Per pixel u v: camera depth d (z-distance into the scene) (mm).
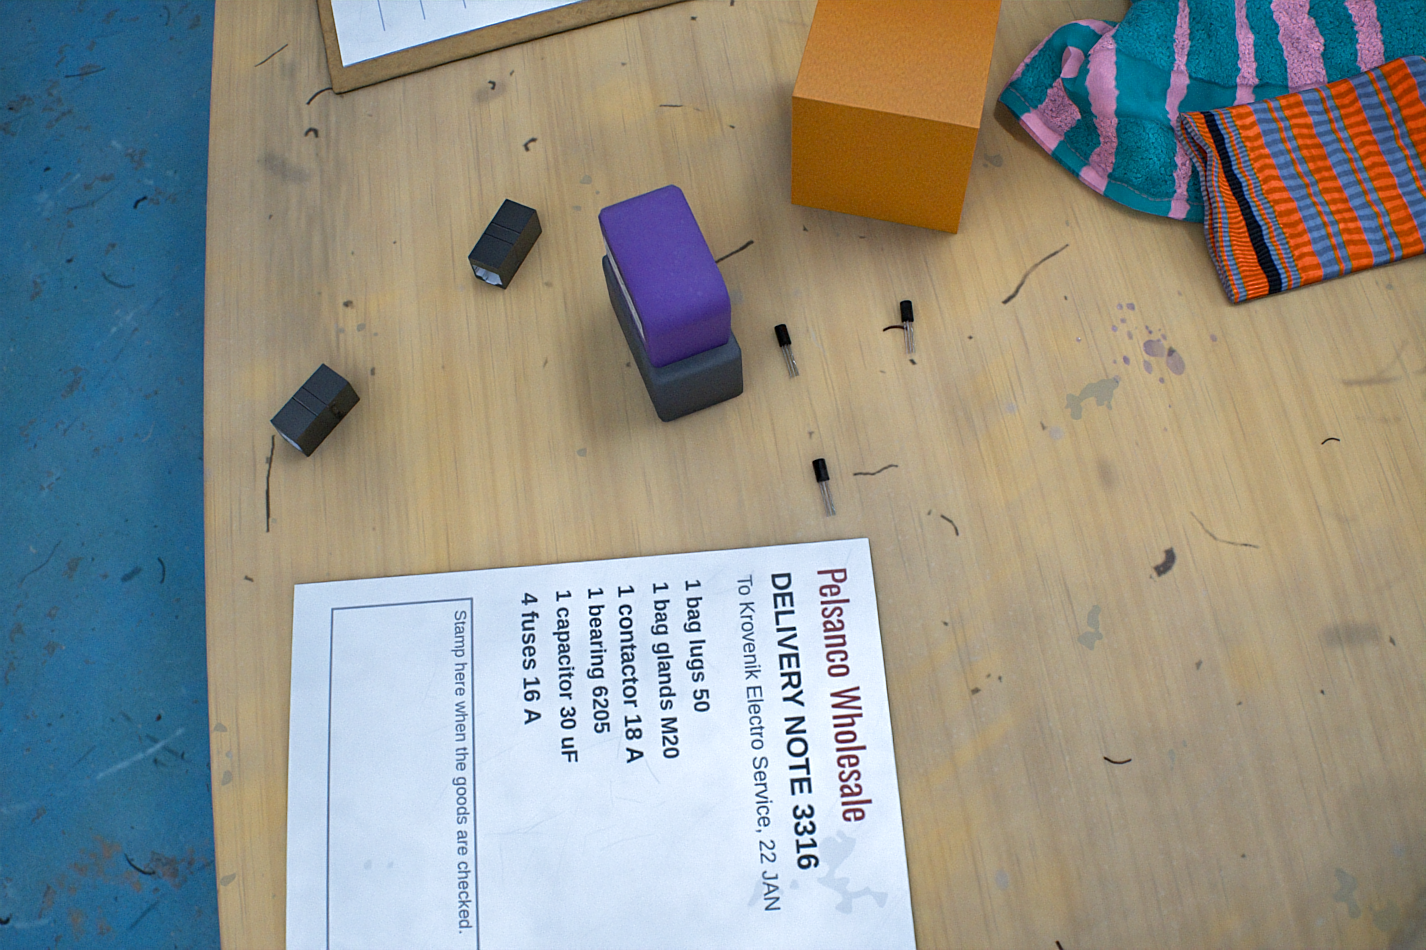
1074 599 458
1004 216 521
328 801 443
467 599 469
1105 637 452
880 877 423
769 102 550
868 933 417
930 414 489
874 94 464
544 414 498
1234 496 470
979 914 419
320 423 490
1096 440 482
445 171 545
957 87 464
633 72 560
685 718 448
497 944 421
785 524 476
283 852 439
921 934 417
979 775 437
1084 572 462
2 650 1365
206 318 525
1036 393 490
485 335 513
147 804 1291
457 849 434
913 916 420
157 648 1357
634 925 422
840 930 417
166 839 1277
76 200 1597
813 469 483
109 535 1411
